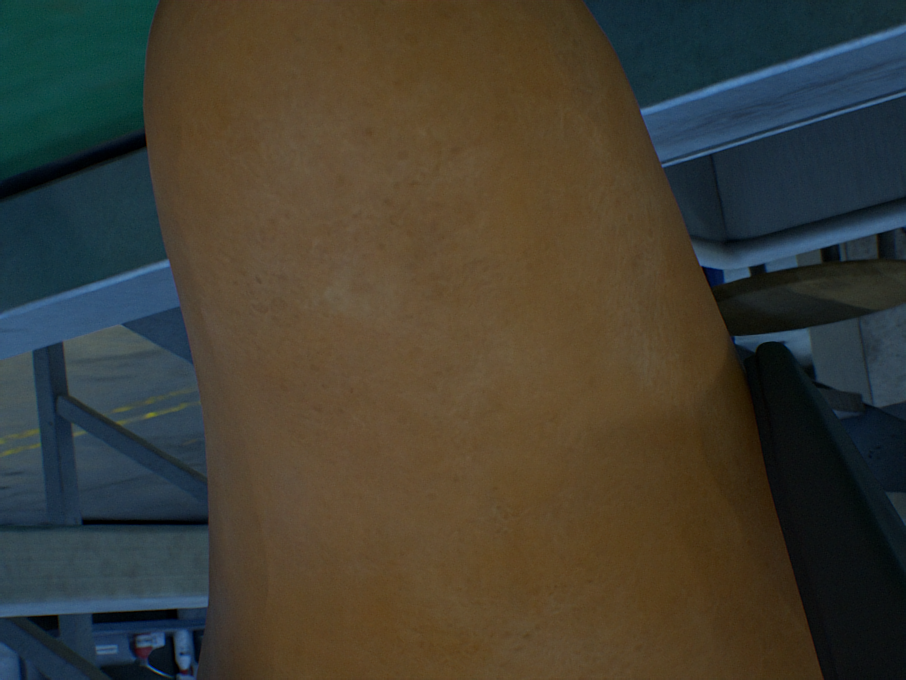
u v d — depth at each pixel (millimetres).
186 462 7458
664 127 638
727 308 2301
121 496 8158
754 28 600
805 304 2341
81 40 634
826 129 820
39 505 8090
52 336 821
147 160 737
